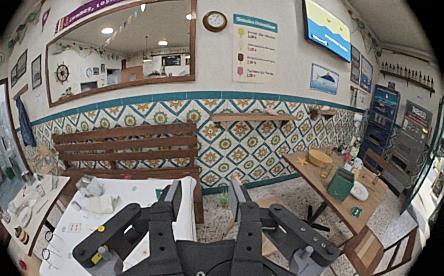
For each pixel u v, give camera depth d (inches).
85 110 34.08
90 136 36.59
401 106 31.17
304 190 58.68
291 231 2.24
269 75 40.86
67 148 35.38
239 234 2.12
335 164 31.79
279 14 30.98
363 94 46.49
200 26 31.14
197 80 38.52
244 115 42.47
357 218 13.81
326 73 43.04
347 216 15.34
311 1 24.70
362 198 16.85
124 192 23.30
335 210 18.13
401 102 30.43
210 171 54.15
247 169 57.12
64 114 31.69
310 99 47.63
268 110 43.40
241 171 57.01
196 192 39.49
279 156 57.55
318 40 32.88
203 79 38.68
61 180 20.88
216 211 51.44
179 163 49.98
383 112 45.86
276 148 55.11
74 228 11.86
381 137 49.74
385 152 51.89
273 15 31.17
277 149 55.47
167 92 38.45
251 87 42.09
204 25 30.60
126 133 39.29
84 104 33.12
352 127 62.74
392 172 36.69
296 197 55.25
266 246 22.91
